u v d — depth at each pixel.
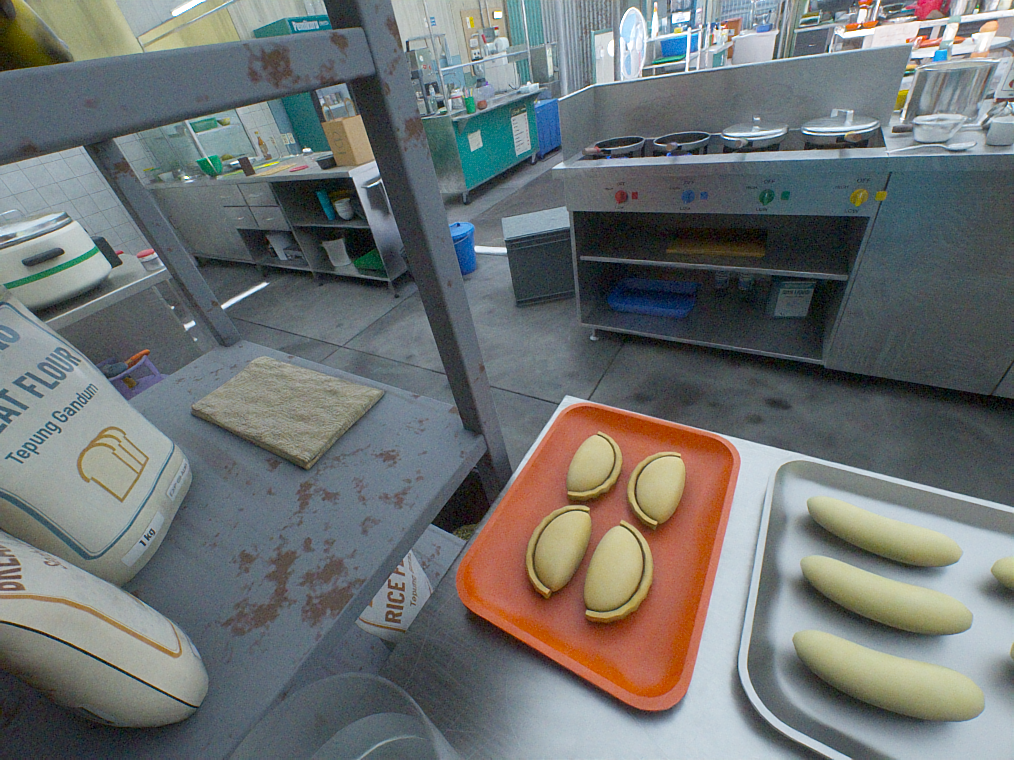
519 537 0.414
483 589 0.375
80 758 0.277
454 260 0.356
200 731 0.279
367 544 0.373
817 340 1.675
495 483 0.509
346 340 2.594
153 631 0.273
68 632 0.220
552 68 5.586
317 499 0.423
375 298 3.010
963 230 1.147
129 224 3.941
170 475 0.439
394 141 0.284
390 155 0.293
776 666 0.300
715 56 4.945
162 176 3.687
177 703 0.270
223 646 0.322
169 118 0.181
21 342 0.353
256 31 4.427
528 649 0.339
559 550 0.366
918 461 1.320
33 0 3.163
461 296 0.374
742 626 0.326
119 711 0.249
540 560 0.368
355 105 4.998
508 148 4.788
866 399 1.551
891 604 0.294
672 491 0.394
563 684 0.316
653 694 0.287
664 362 1.916
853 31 4.557
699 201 1.455
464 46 7.124
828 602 0.326
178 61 0.179
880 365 1.464
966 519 0.349
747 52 6.135
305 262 3.357
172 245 0.633
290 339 2.736
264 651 0.314
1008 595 0.307
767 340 1.728
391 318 2.722
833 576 0.315
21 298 1.253
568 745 0.288
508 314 2.503
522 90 4.660
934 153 1.080
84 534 0.346
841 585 0.310
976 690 0.252
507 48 4.436
